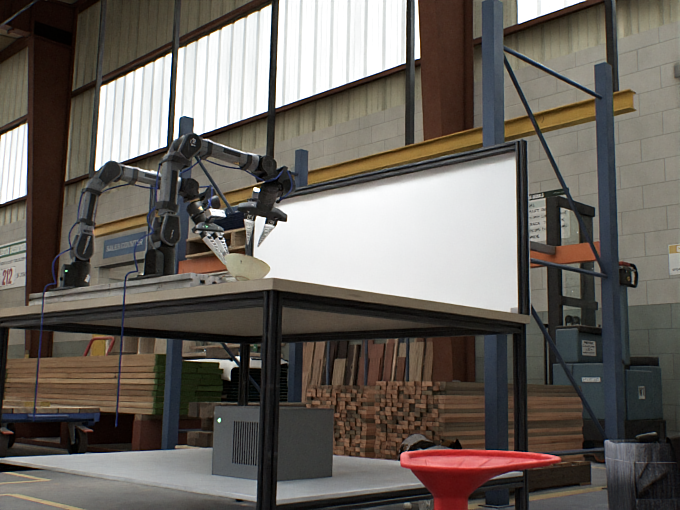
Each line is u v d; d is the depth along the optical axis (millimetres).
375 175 3337
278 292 1995
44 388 6732
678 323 6789
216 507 3429
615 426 4367
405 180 3266
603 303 4505
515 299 2859
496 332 2841
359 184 3431
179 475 2415
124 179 2826
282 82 11180
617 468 1372
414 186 3231
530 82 8131
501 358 3692
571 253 4700
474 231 3012
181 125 5750
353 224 3424
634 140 7274
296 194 3639
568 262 4708
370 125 9639
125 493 3832
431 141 7159
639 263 7094
